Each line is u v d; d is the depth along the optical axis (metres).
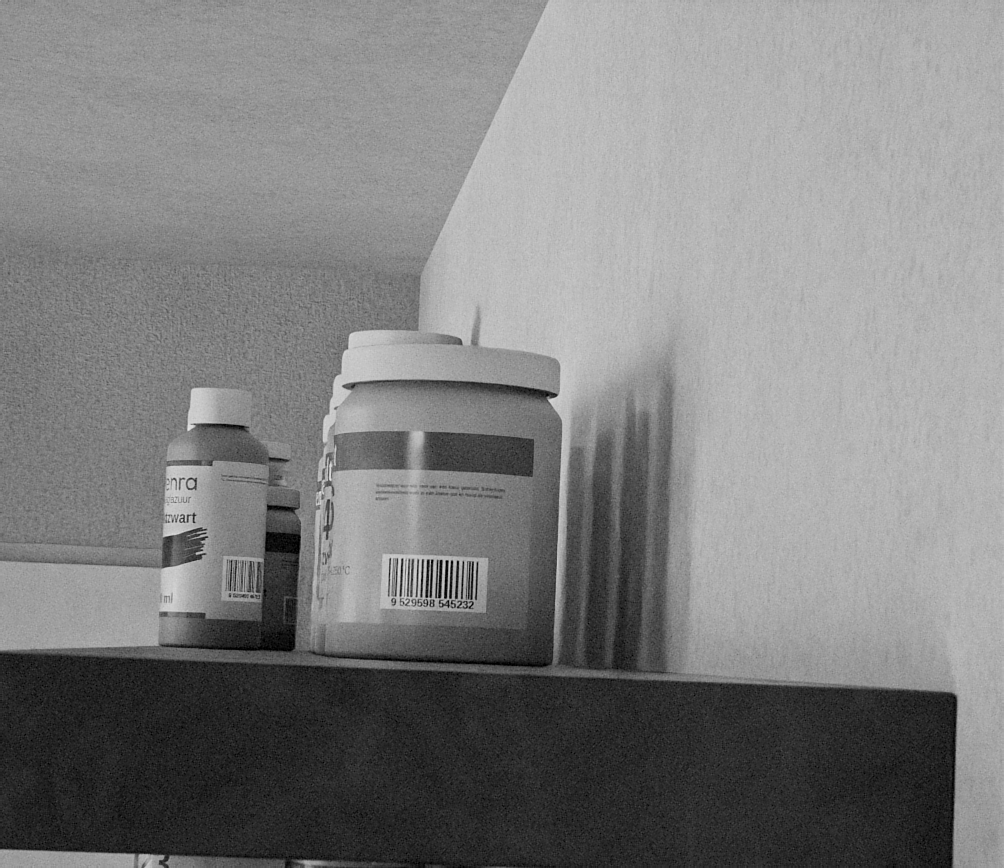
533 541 1.195
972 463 0.703
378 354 1.195
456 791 0.693
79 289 3.230
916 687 0.751
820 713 0.703
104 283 3.234
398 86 2.178
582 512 1.538
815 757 0.702
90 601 3.183
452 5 1.897
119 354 3.230
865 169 0.847
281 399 3.244
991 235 0.696
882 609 0.796
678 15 1.260
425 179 2.602
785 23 0.993
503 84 2.153
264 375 3.244
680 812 0.698
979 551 0.693
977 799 0.683
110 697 0.686
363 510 1.189
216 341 3.241
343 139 2.415
